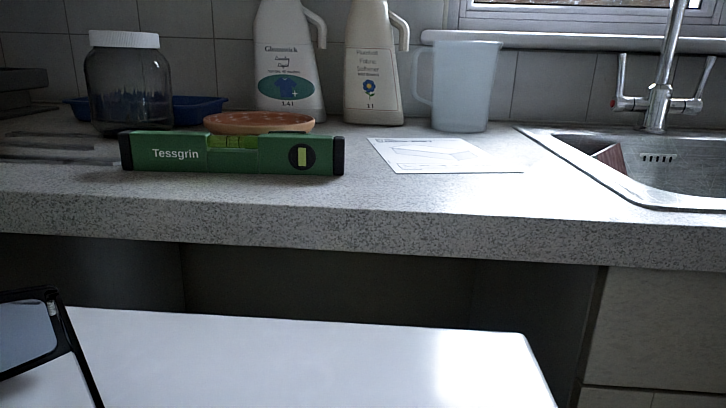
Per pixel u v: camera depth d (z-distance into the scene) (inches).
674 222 14.83
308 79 31.19
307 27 30.62
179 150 18.46
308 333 12.33
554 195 17.31
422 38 34.15
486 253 15.35
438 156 23.02
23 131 25.36
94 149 22.34
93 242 29.93
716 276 15.99
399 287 42.35
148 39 24.26
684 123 35.81
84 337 11.92
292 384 10.45
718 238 14.67
